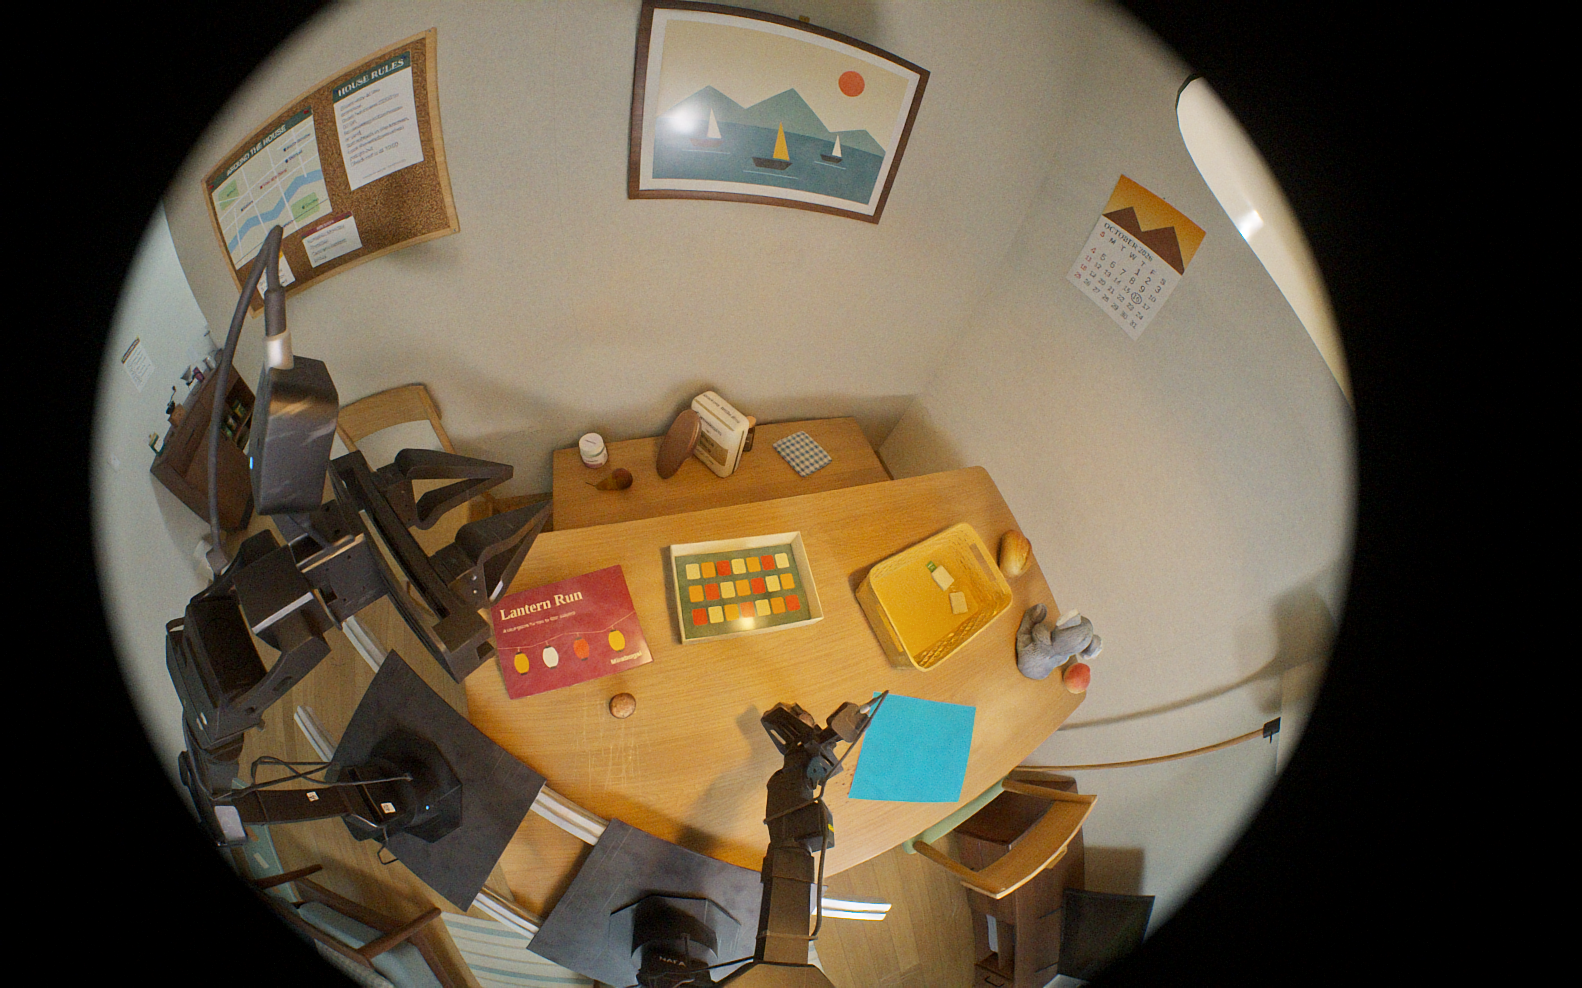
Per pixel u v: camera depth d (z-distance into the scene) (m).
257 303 0.347
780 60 0.374
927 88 0.416
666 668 0.575
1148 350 0.493
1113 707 0.576
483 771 0.381
